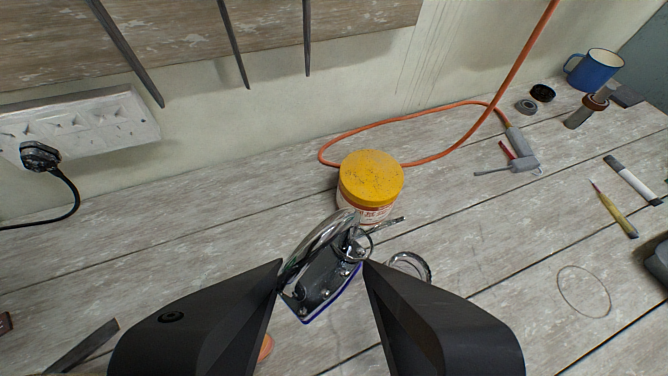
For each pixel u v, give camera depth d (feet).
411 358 0.321
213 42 1.181
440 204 1.827
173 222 1.628
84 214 1.617
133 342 0.206
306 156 1.973
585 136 2.298
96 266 1.462
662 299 1.577
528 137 2.243
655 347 1.433
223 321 0.241
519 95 2.546
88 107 1.205
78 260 1.472
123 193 1.710
